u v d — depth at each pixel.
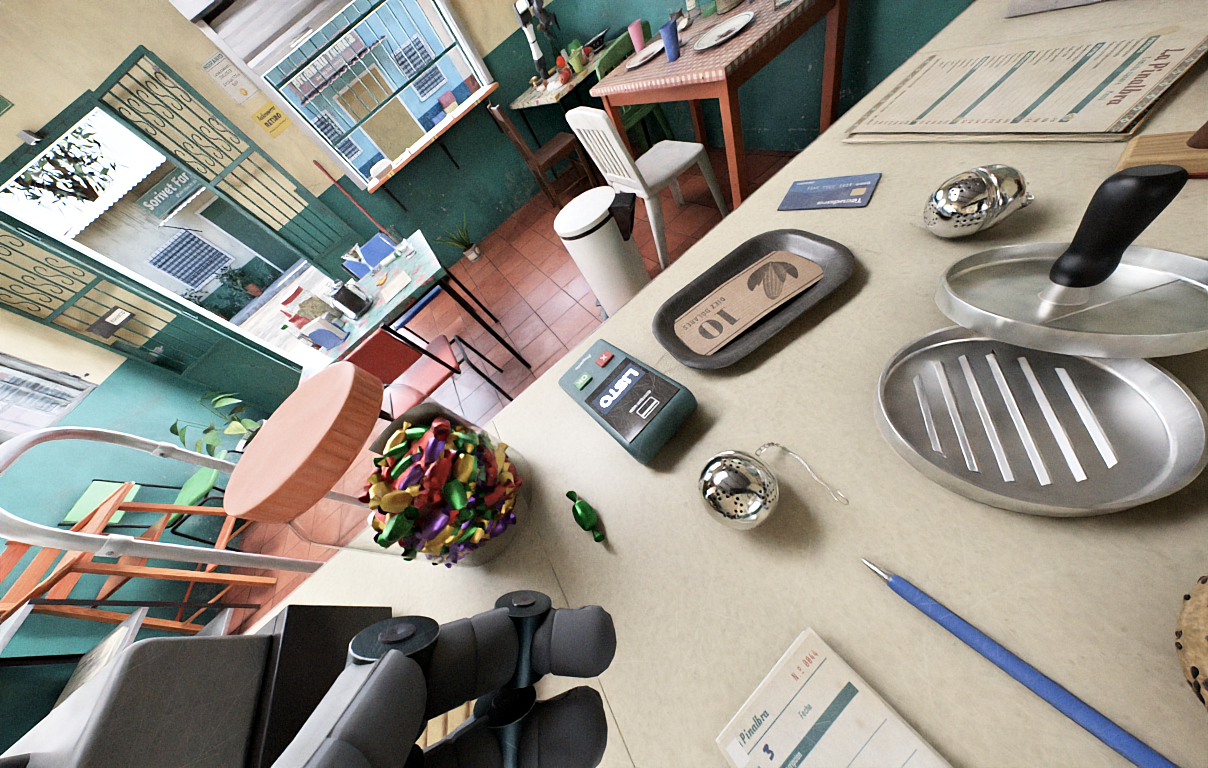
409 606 0.320
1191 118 0.241
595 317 1.911
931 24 1.182
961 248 0.266
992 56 0.354
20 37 1.799
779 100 1.783
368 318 1.431
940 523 0.187
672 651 0.210
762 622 0.198
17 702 1.355
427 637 0.065
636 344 0.374
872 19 1.292
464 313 2.744
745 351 0.287
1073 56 0.308
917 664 0.164
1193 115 0.241
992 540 0.175
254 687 0.214
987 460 0.189
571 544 0.280
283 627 0.243
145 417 2.434
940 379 0.220
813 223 0.352
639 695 0.206
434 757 0.061
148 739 0.171
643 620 0.226
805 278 0.312
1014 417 0.193
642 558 0.248
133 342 2.552
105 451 2.122
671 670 0.205
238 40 2.107
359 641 0.062
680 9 1.723
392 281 1.563
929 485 0.198
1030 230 0.250
